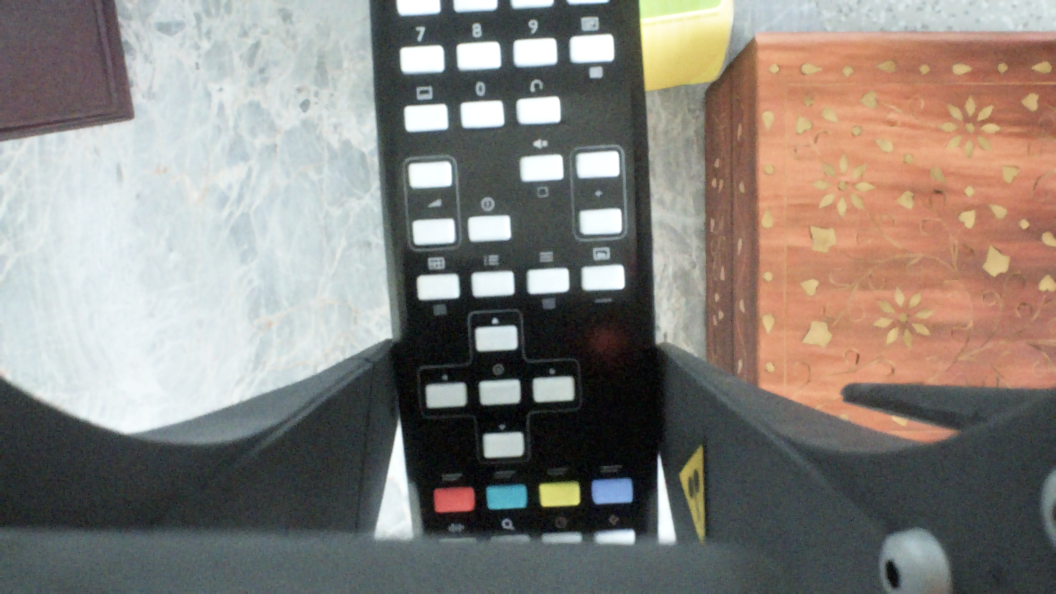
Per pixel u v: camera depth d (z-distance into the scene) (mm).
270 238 348
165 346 349
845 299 274
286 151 348
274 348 349
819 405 274
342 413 106
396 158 129
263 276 349
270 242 348
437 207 130
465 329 132
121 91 338
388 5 127
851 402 115
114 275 348
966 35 274
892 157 273
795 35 273
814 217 273
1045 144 274
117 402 349
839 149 273
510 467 136
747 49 281
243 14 347
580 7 127
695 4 277
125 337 349
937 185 274
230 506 70
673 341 350
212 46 347
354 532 116
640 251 131
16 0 324
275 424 83
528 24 127
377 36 128
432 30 127
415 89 128
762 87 272
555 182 129
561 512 137
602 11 127
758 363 274
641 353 133
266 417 86
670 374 130
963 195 274
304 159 348
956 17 349
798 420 88
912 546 53
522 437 137
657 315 349
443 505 136
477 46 126
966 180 274
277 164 348
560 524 137
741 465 92
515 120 128
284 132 348
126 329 349
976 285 274
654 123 348
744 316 288
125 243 348
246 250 348
